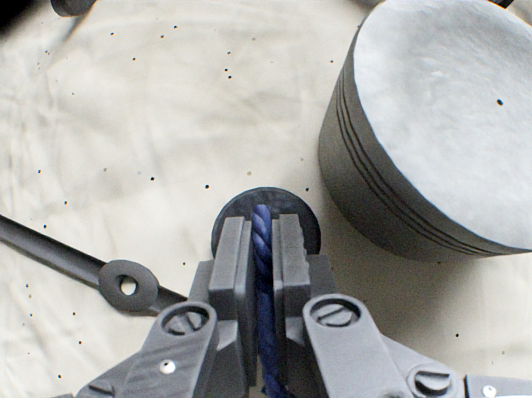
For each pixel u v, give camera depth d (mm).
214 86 123
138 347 131
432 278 138
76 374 130
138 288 126
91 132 121
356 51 69
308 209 124
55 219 123
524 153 78
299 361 76
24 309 125
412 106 74
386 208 94
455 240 86
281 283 77
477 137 77
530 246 77
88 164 122
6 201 119
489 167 78
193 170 127
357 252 134
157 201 127
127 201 125
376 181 85
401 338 139
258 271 105
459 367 142
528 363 145
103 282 124
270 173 129
